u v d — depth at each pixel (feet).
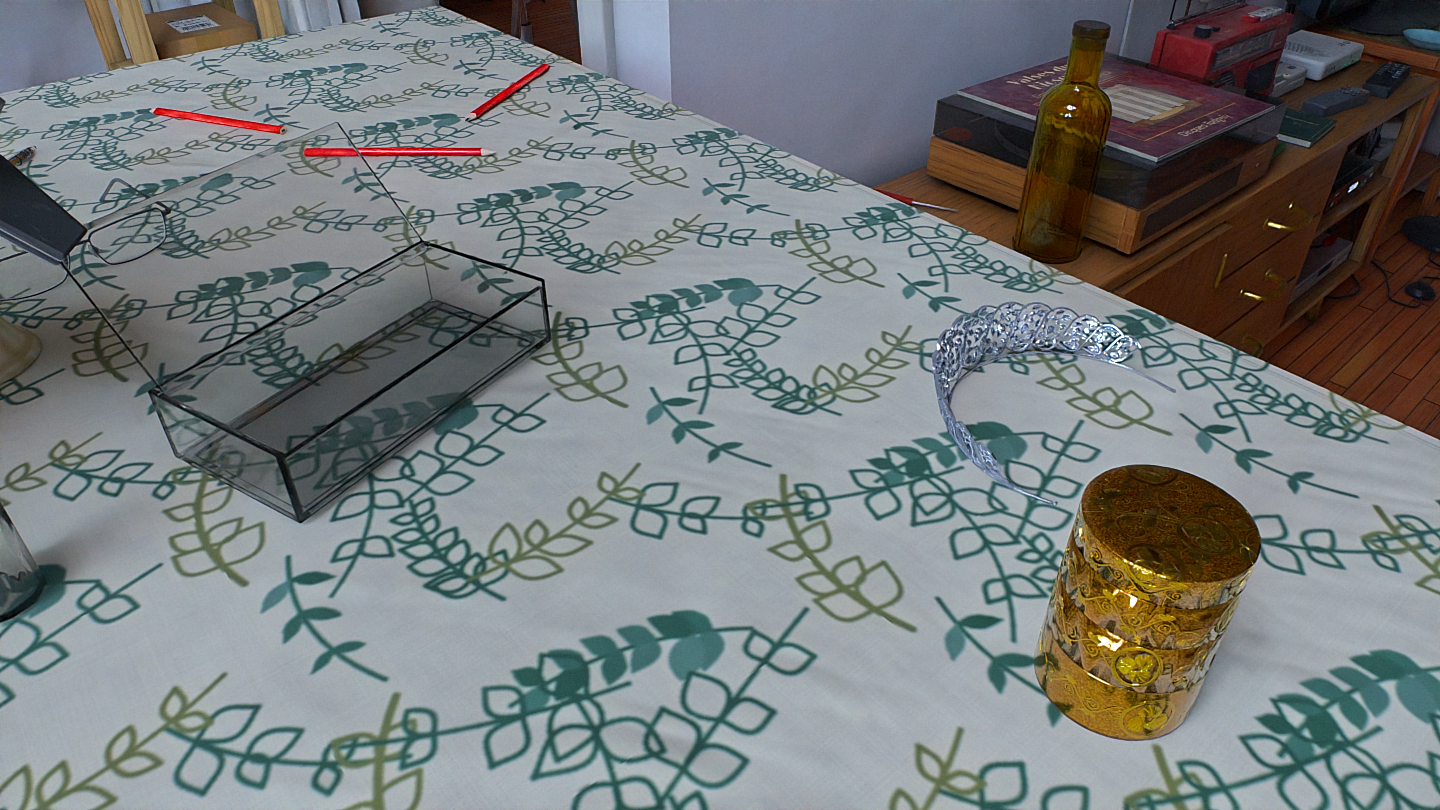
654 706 1.326
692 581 1.513
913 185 4.679
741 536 1.594
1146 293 4.165
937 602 1.479
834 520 1.625
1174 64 4.963
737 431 1.818
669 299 2.208
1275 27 5.200
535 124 3.094
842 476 1.716
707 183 2.725
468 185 2.712
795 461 1.748
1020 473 1.723
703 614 1.459
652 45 3.652
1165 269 4.191
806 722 1.306
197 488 1.681
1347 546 1.575
